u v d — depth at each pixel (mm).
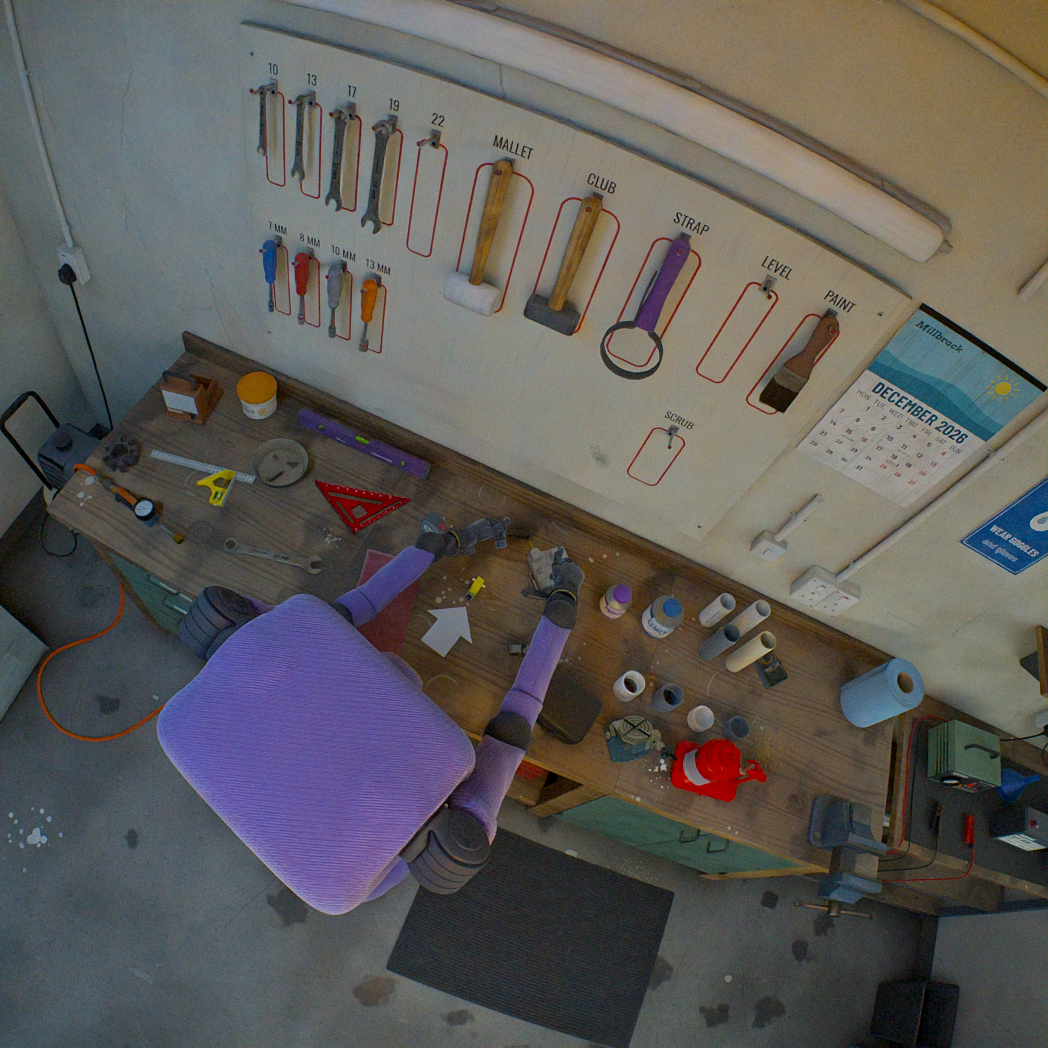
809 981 2083
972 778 1594
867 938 2213
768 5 692
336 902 777
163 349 1820
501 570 1653
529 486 1718
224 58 989
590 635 1622
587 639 1615
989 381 990
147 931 1681
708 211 940
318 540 1567
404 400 1574
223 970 1690
